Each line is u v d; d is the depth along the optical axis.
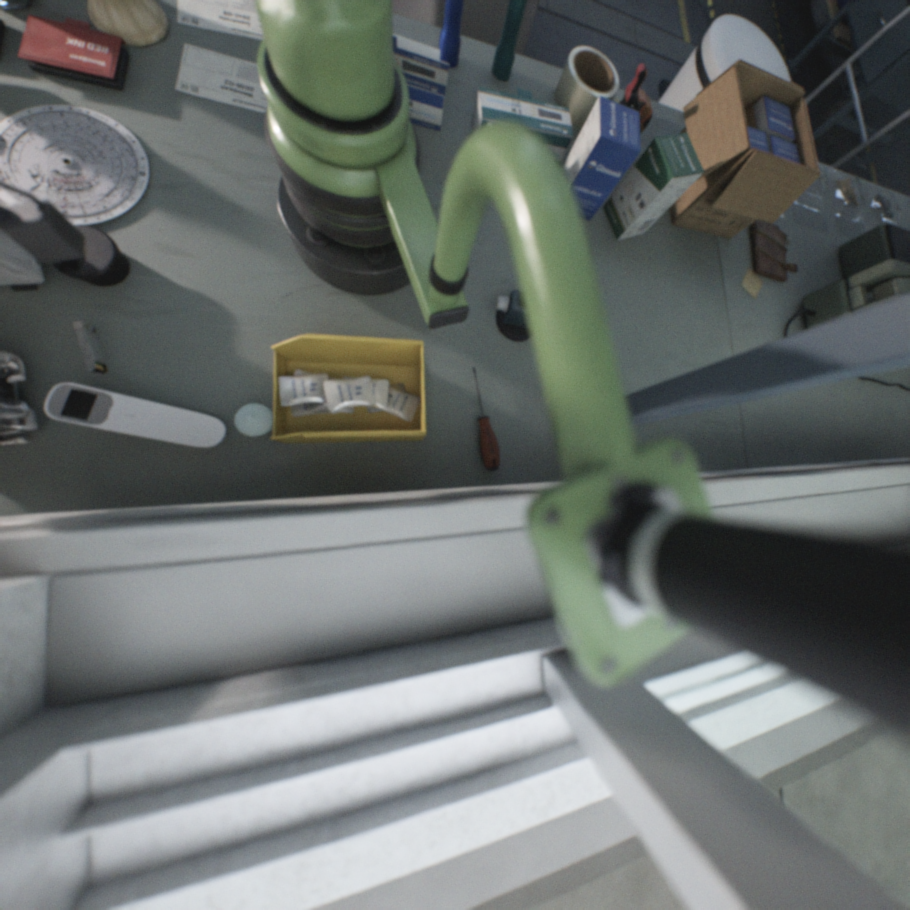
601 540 0.086
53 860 0.110
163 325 0.334
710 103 0.461
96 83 0.335
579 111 0.502
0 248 0.264
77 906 0.115
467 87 0.472
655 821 0.098
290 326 0.369
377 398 0.353
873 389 0.681
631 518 0.085
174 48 0.364
